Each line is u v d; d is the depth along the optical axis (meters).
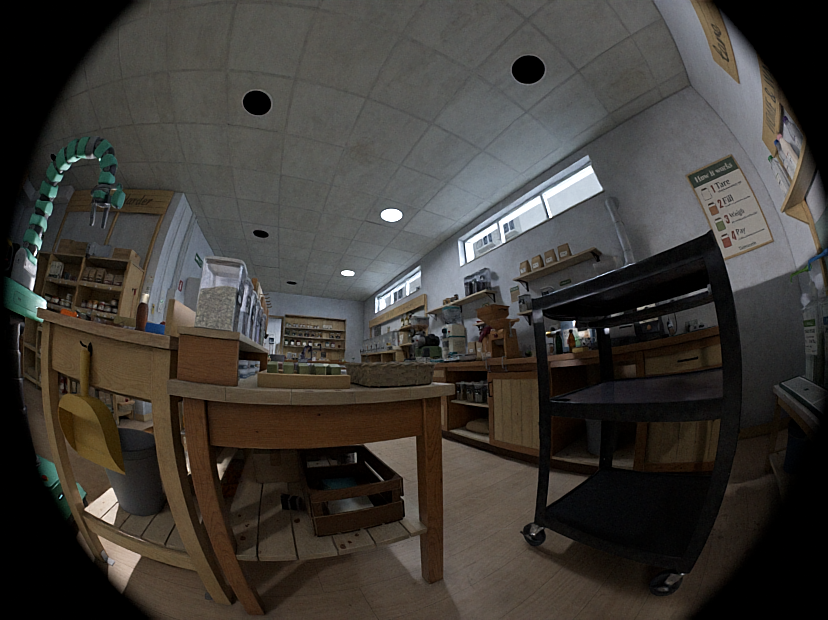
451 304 3.362
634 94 1.076
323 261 4.520
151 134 1.048
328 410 0.541
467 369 2.221
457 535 0.786
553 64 1.090
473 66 1.229
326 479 0.790
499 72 1.254
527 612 0.277
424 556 0.538
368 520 0.549
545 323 2.230
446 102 1.568
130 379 0.308
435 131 1.873
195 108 1.085
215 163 1.777
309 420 0.511
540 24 0.795
